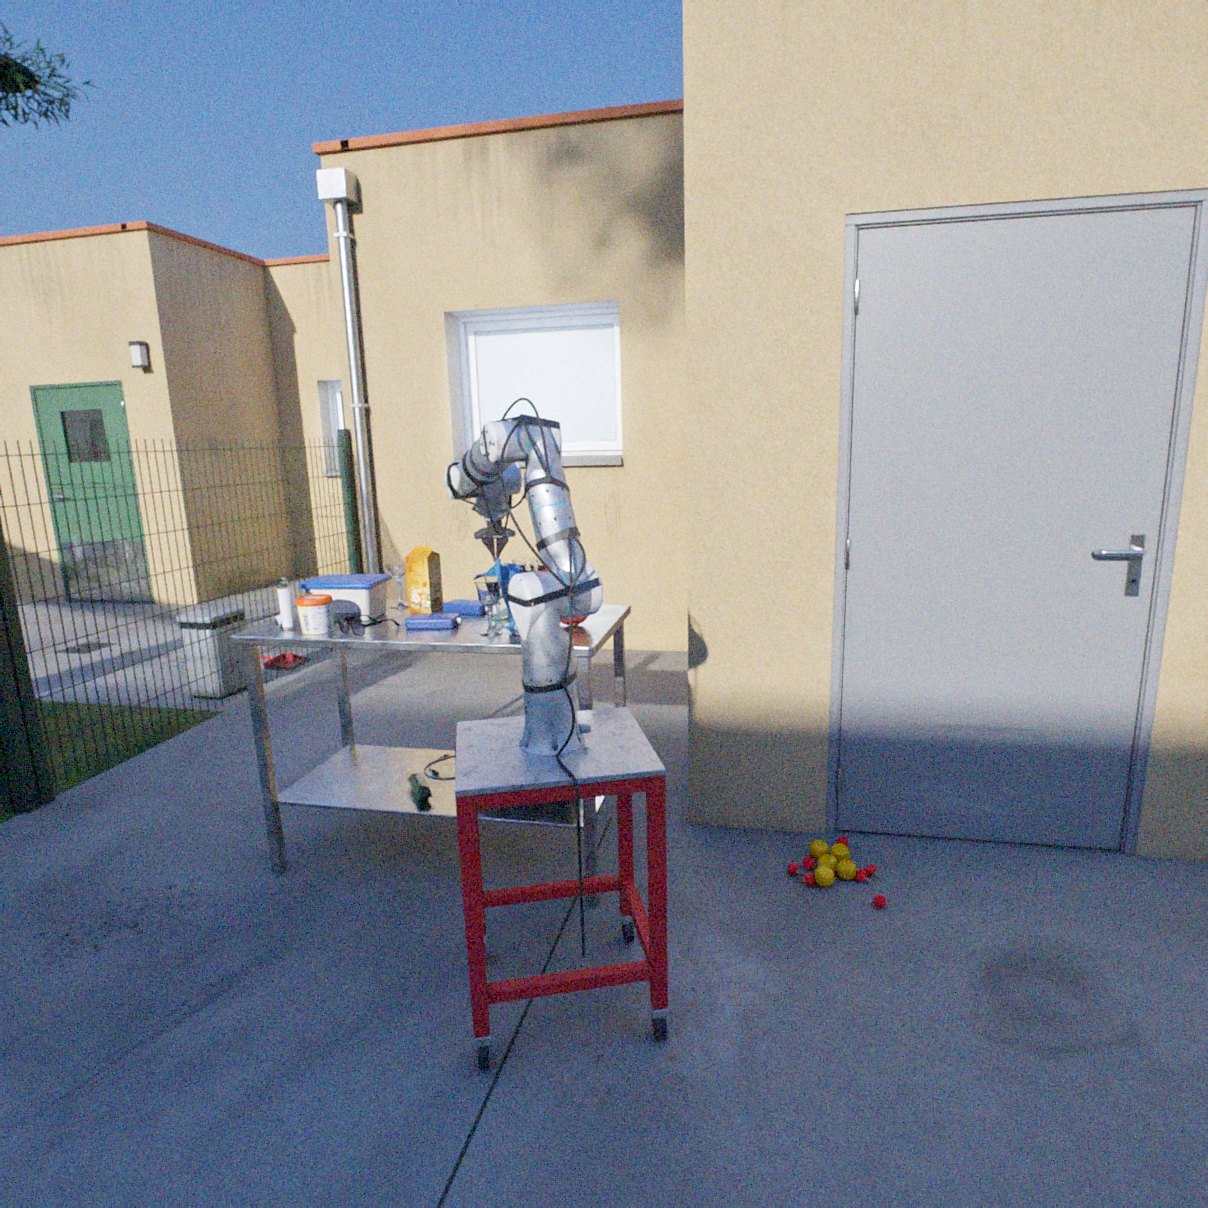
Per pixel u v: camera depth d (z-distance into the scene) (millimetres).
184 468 7114
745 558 2655
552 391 5378
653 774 1704
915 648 2621
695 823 2904
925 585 2571
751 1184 1486
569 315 5210
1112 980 2007
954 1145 1554
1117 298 2281
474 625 2505
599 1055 1816
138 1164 1554
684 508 5060
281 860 2636
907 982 2029
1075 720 2561
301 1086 1744
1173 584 2393
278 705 4368
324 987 2068
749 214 2423
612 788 1694
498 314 5289
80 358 7017
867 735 2719
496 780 1670
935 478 2494
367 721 4079
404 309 5167
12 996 2051
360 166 5025
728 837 2799
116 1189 1500
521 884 2535
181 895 2514
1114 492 2393
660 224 4721
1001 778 2653
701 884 2508
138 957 2205
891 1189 1466
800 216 2394
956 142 2264
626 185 4714
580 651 2211
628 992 2023
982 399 2416
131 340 6869
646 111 4570
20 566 7662
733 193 2420
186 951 2229
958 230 2331
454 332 5291
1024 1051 1786
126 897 2508
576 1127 1624
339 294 5239
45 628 6470
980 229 2318
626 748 1825
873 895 2419
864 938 2213
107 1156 1573
